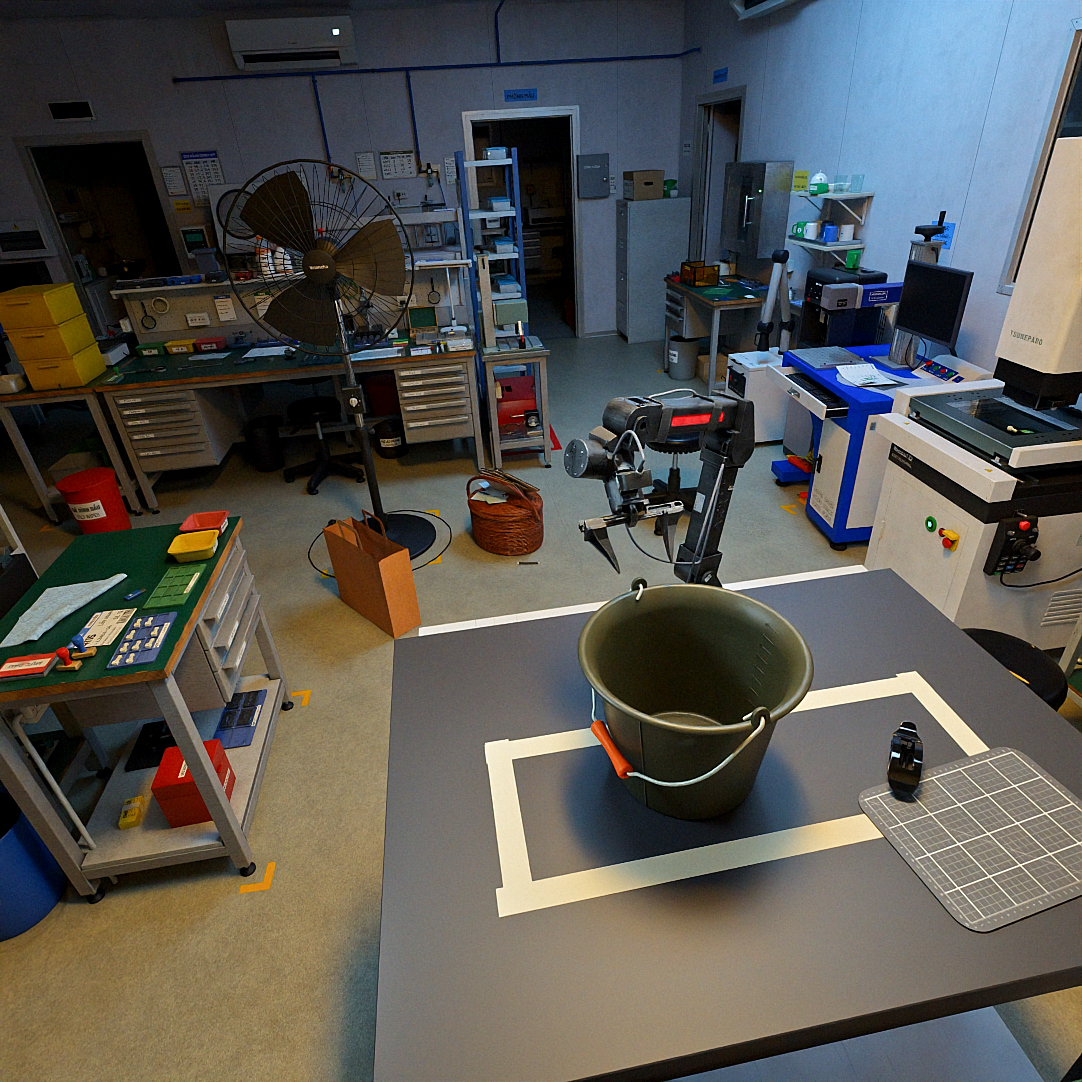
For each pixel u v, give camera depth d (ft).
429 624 9.601
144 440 12.495
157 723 7.374
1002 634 6.249
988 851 2.945
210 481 14.482
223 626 6.365
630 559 10.814
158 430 12.446
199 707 6.310
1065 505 6.901
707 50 18.271
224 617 6.465
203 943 5.804
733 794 3.094
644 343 22.540
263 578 10.929
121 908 6.124
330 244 9.116
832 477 10.420
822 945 2.650
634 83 20.087
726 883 2.893
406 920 2.830
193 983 5.522
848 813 3.157
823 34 13.131
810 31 13.538
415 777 3.482
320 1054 5.031
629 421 3.380
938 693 3.794
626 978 2.585
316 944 5.743
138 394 12.112
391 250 9.023
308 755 7.591
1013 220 9.410
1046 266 6.508
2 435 16.915
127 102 18.390
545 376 13.118
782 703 2.761
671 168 21.402
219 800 5.800
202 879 6.331
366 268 9.047
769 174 14.784
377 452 15.398
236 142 19.231
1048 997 5.092
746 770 3.010
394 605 9.156
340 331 9.872
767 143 15.768
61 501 12.811
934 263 9.918
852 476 9.980
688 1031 2.419
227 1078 4.931
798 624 4.398
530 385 15.422
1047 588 7.461
